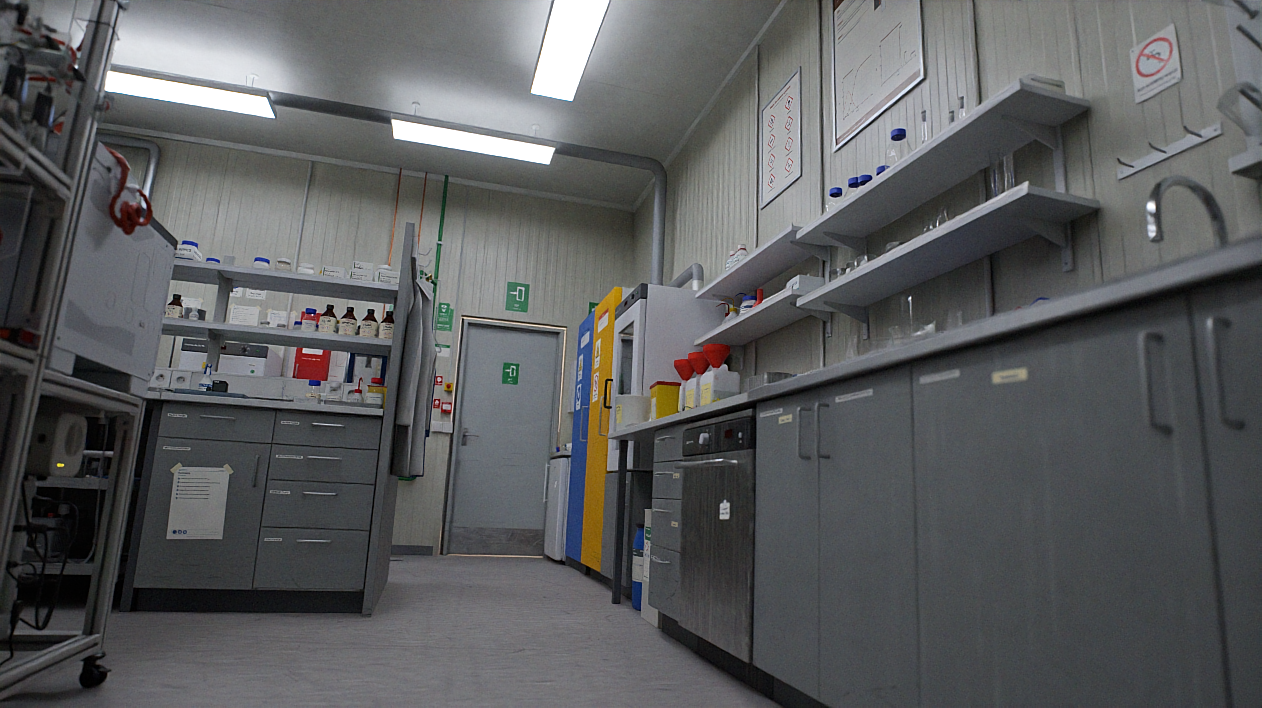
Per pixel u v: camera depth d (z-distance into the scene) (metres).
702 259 4.784
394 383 3.128
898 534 1.422
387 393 3.112
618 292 4.638
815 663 1.670
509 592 3.860
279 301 5.698
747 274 3.616
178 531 2.813
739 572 2.085
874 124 2.912
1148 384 0.907
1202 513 0.856
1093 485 1.008
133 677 1.878
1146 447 0.936
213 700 1.729
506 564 5.304
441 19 4.142
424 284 3.530
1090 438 1.020
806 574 1.751
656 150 5.620
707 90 4.755
